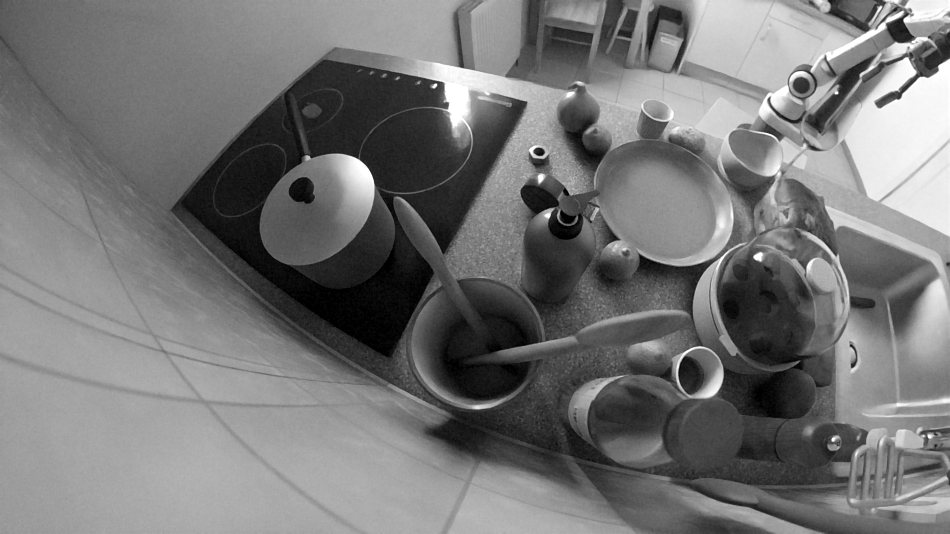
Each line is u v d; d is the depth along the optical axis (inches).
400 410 9.06
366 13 33.13
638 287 15.87
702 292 13.54
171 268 6.80
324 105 23.94
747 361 10.44
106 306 2.38
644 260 16.83
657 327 5.00
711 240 17.28
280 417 3.87
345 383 8.89
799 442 6.11
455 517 3.36
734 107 38.60
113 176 9.42
